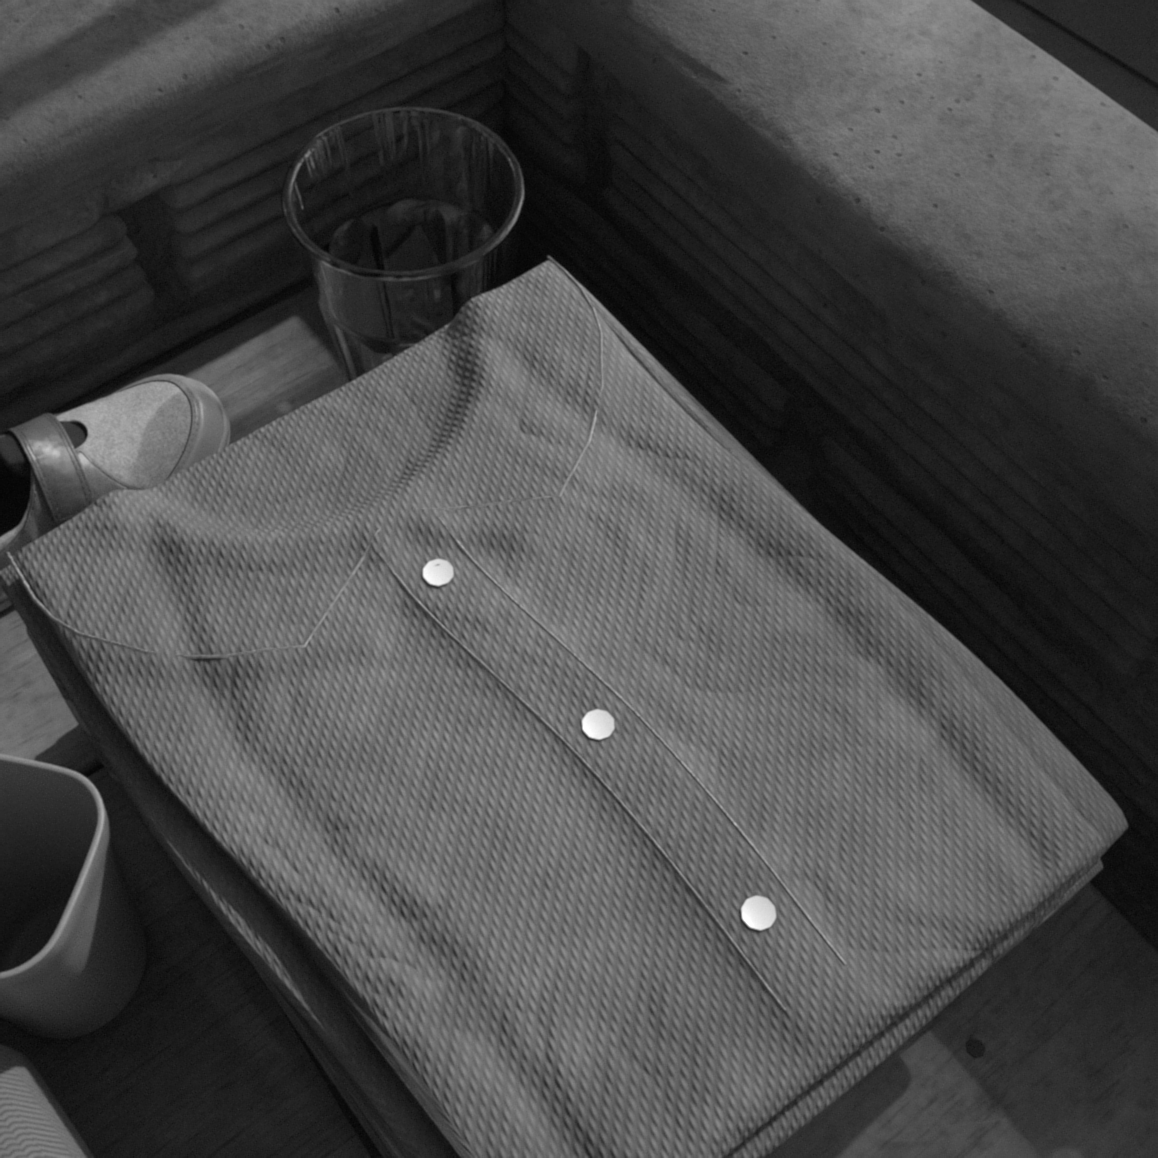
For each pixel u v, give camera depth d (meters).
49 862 0.483
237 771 0.418
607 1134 0.370
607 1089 0.375
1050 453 0.495
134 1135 0.468
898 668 0.438
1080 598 0.525
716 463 0.473
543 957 0.392
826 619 0.446
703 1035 0.382
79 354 0.612
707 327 0.647
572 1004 0.386
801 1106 0.382
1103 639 0.530
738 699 0.430
